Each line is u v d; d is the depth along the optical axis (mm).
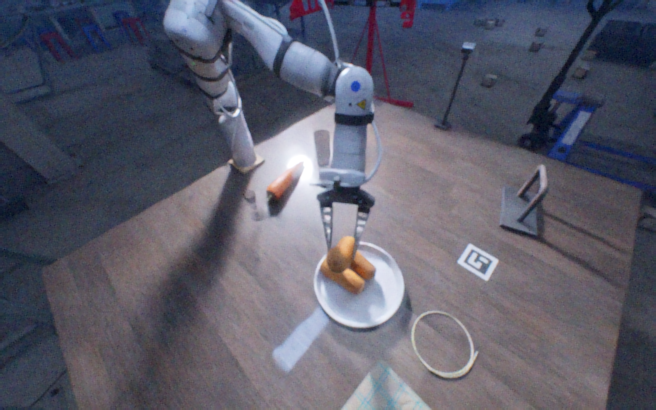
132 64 4442
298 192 942
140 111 3202
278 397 532
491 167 978
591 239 744
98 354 606
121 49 5101
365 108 453
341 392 532
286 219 857
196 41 427
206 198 946
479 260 718
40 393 1228
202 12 420
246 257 765
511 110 2747
